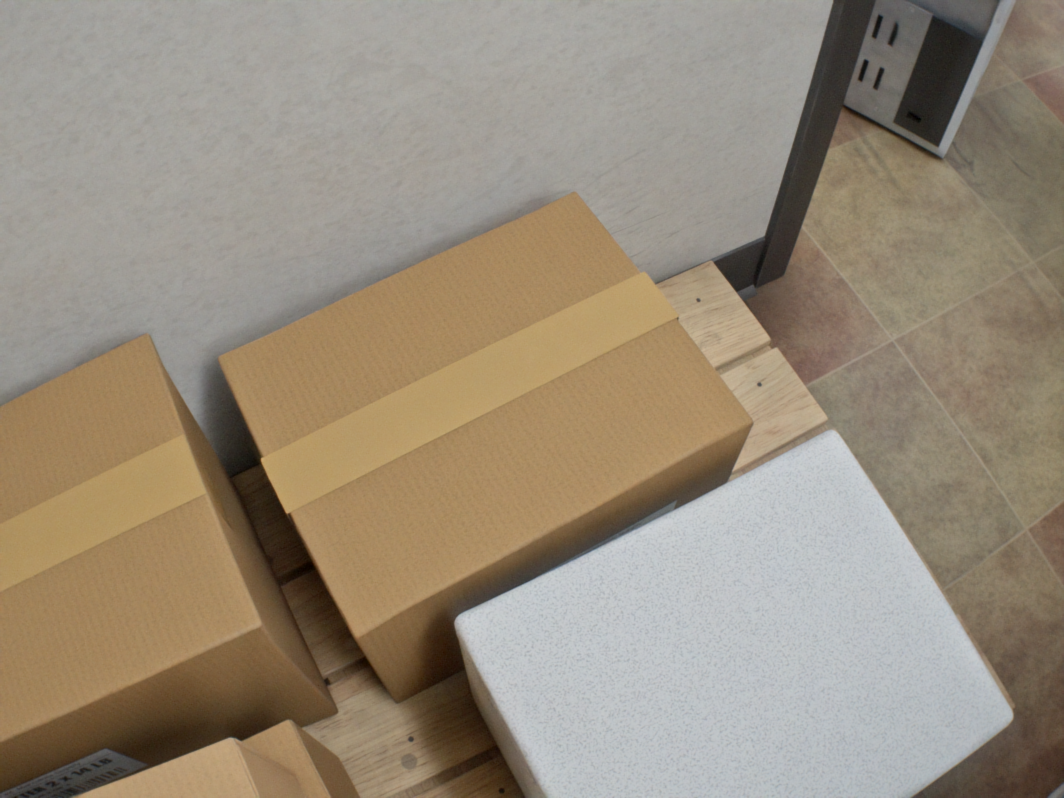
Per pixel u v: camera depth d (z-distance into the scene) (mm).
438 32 659
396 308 781
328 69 638
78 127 562
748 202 1078
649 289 790
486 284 792
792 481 702
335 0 590
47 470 645
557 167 860
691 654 642
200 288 755
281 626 723
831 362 1197
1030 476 1122
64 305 684
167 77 571
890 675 631
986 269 1274
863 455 1137
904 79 1284
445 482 711
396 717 861
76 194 606
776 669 636
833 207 1317
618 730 618
